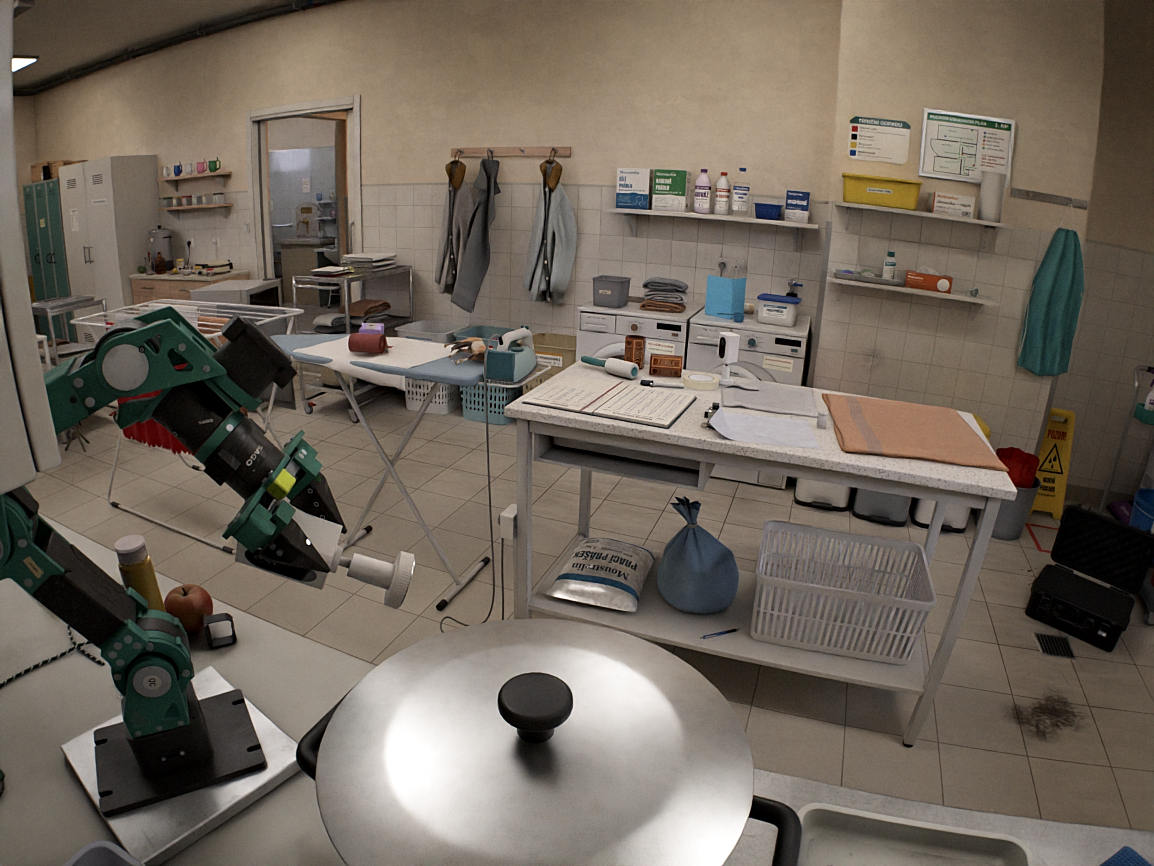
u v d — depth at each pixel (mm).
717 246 3714
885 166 2898
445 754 339
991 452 1606
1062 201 2620
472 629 463
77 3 3276
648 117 3603
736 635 1947
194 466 3388
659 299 3463
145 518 2833
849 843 553
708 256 3752
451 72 3919
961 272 2920
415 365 2117
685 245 3779
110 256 4988
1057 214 2652
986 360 3001
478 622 2321
